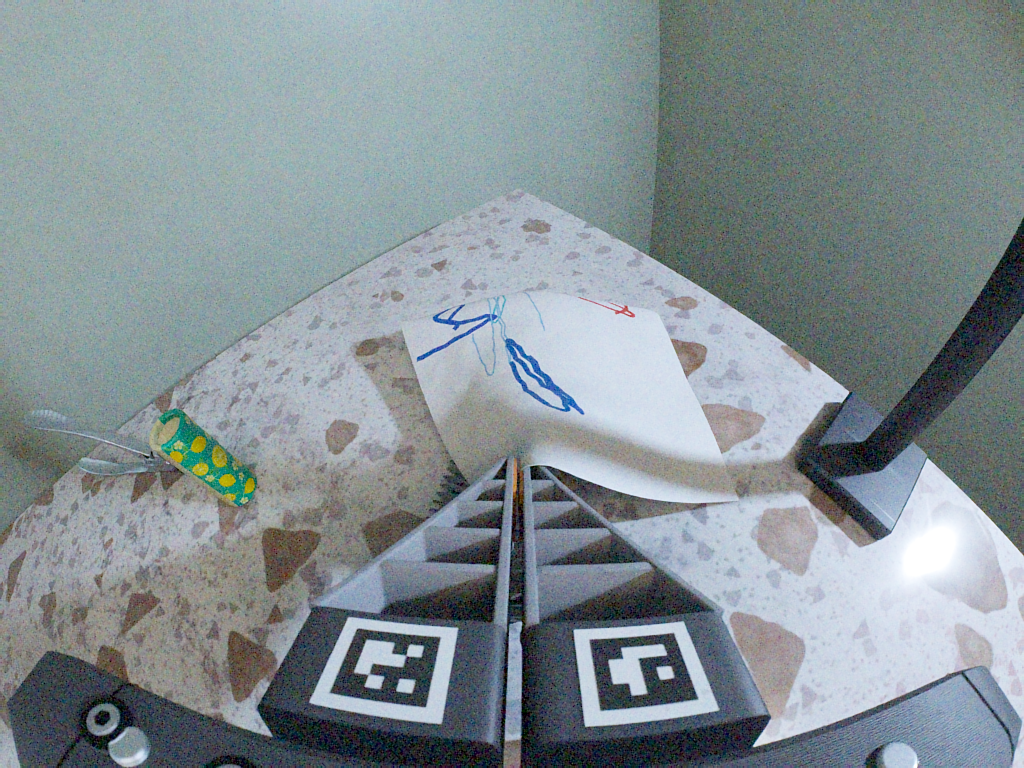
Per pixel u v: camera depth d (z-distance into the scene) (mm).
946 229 300
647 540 176
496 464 139
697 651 52
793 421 197
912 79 241
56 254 232
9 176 169
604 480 146
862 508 151
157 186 267
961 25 156
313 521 205
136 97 212
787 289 560
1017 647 85
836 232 438
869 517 148
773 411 203
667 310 259
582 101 475
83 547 206
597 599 79
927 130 260
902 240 359
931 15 176
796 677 124
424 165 417
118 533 211
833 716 108
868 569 142
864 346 483
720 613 61
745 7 341
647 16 432
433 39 329
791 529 164
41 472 303
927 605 121
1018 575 106
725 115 474
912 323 397
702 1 378
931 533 141
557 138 493
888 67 256
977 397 340
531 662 55
